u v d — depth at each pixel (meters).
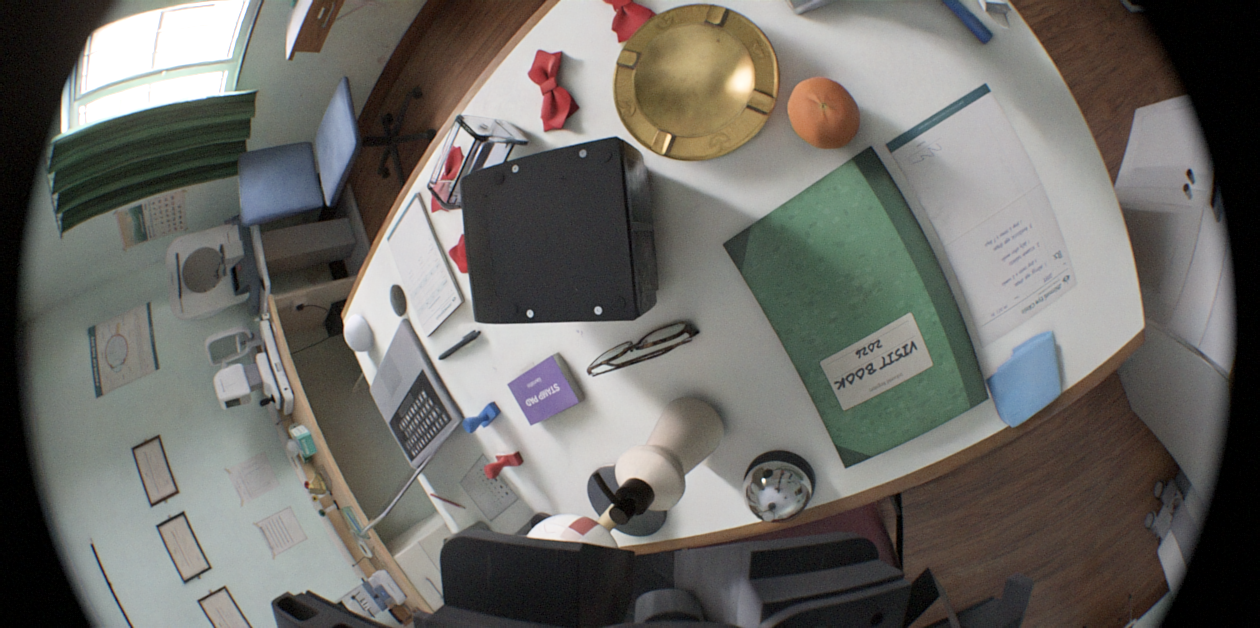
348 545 1.660
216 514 1.113
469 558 0.067
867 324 0.320
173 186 0.891
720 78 0.329
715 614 0.079
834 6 0.255
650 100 0.360
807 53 0.287
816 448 0.387
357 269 2.218
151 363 1.024
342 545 1.634
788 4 0.271
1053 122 0.170
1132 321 0.150
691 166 0.378
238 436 1.420
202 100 0.767
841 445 0.357
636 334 0.460
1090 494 0.574
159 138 0.650
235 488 1.283
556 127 0.425
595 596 0.078
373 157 1.913
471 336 0.592
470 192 0.346
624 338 0.470
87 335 0.565
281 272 1.796
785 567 0.063
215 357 1.439
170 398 1.098
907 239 0.282
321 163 1.384
